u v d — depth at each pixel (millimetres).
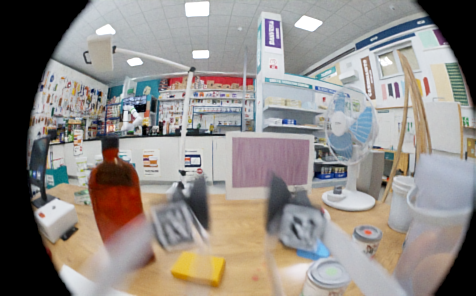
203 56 6085
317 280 154
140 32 3290
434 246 98
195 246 305
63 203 213
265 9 3164
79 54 2429
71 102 3378
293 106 3342
